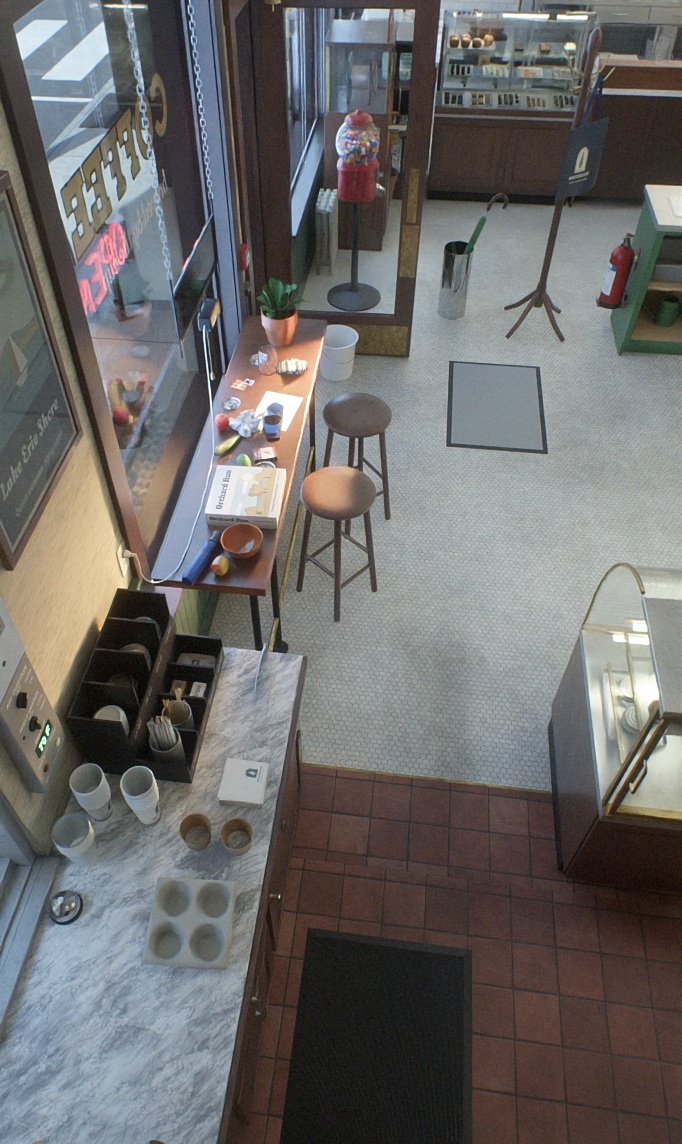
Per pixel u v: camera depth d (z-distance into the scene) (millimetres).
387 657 3710
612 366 5253
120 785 2080
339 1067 2609
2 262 1627
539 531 4246
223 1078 1819
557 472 4560
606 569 4061
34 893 2077
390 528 4273
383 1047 2646
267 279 5067
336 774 3318
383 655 3717
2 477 1707
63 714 2190
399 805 3222
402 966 2812
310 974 2798
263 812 2247
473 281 6011
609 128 6338
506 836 3131
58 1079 1821
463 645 3751
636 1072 2597
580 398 5024
